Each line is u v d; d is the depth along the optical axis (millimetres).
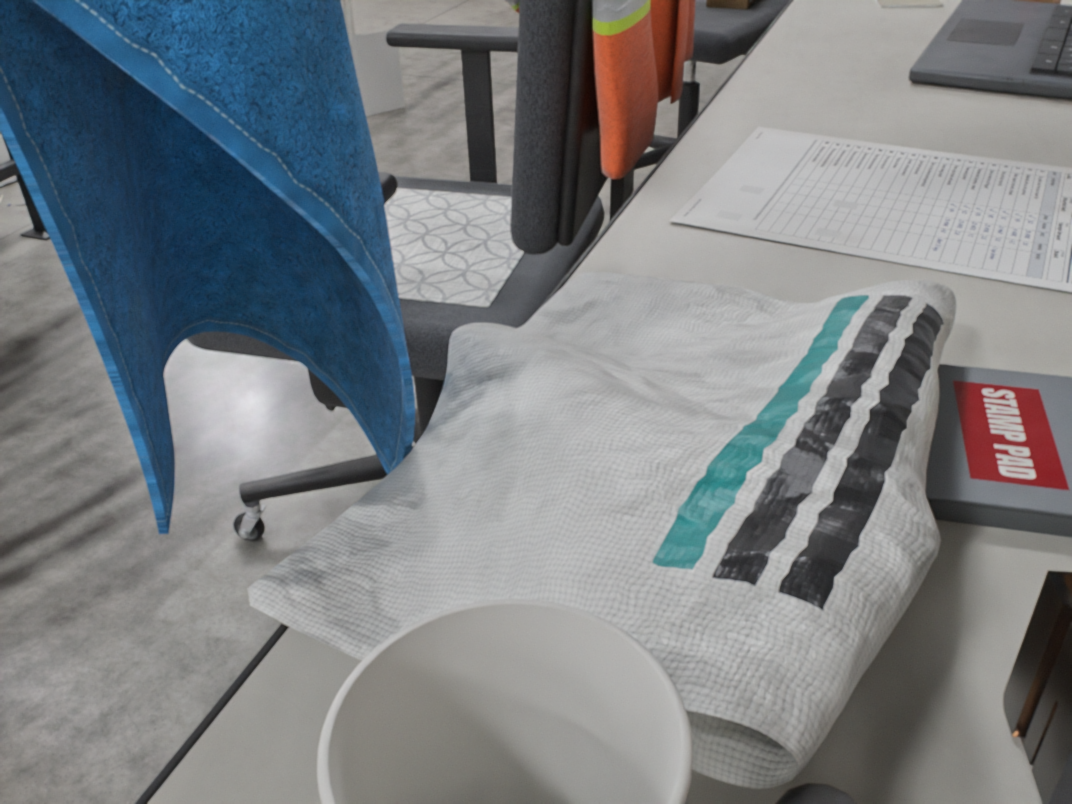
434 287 1179
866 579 302
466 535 389
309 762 333
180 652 1345
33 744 1227
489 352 469
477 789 269
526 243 1014
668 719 219
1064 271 611
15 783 1181
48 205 314
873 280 610
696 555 313
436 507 417
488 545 374
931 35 1084
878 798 316
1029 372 495
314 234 471
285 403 1846
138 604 1423
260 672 366
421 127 3134
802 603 290
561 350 459
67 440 1767
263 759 335
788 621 284
